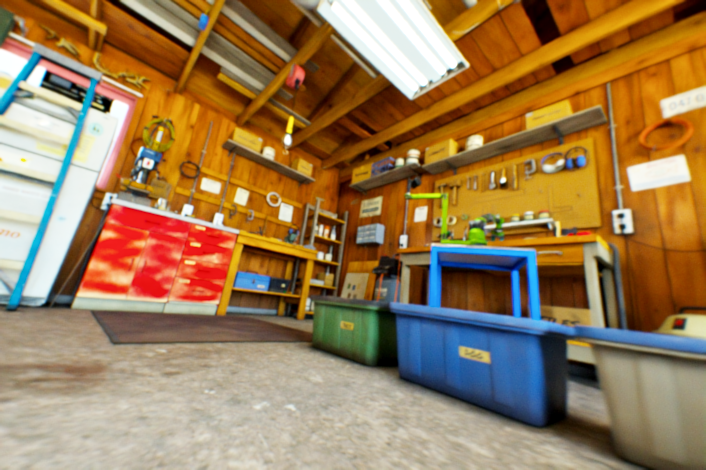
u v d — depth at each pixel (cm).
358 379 104.4
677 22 251.4
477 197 318.3
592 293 187.3
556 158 273.9
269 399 73.9
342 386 92.9
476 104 345.5
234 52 318.6
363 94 331.9
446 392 101.7
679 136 223.4
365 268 416.5
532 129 273.3
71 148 229.4
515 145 298.2
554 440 76.3
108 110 275.9
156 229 281.7
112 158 324.8
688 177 213.9
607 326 223.1
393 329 141.0
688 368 65.6
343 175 531.8
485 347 95.4
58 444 46.6
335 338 149.1
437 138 387.7
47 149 235.9
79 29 327.3
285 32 340.1
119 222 265.3
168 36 337.0
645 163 232.2
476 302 291.5
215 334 168.2
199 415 61.1
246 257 397.5
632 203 230.7
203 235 307.1
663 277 209.2
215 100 406.0
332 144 491.3
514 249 173.3
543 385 86.9
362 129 417.1
